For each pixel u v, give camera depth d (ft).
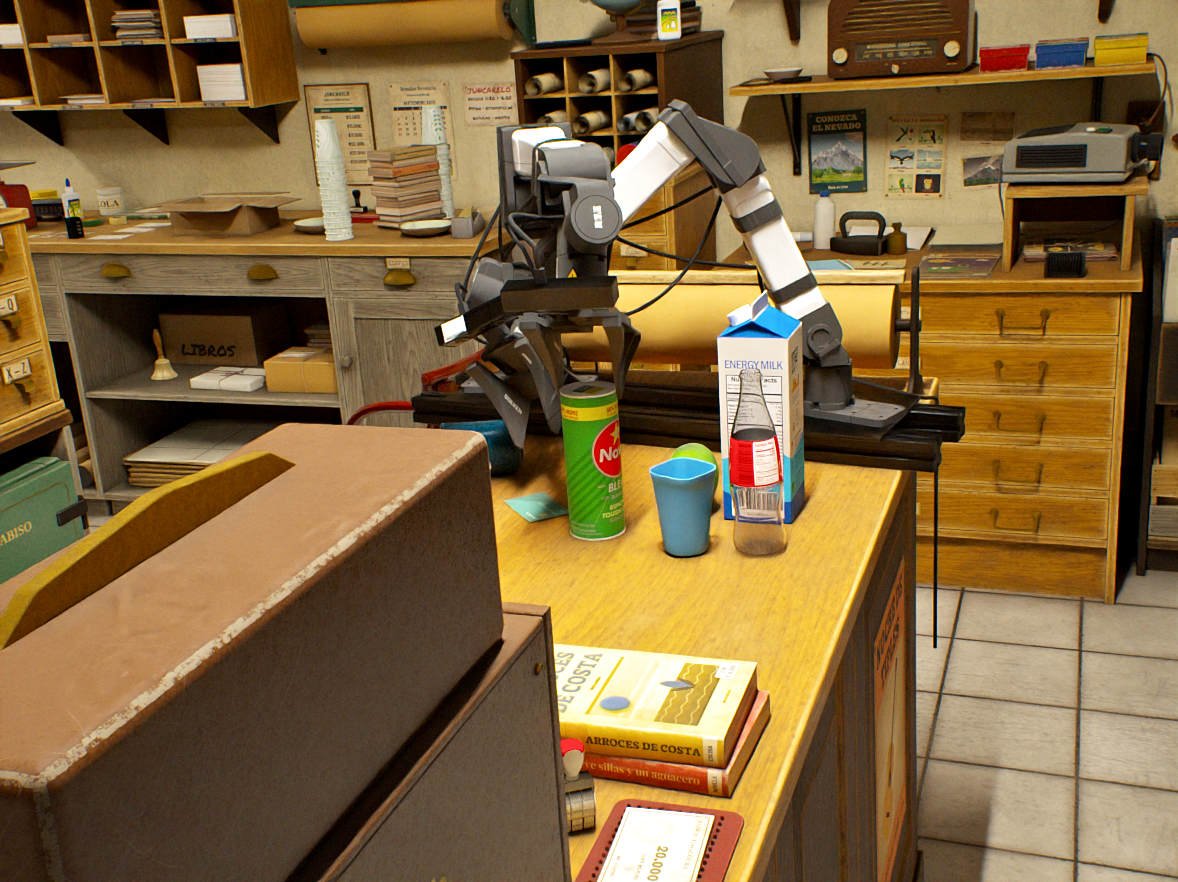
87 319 14.754
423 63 14.473
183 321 15.478
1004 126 12.860
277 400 14.037
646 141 5.837
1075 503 11.551
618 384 5.289
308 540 1.760
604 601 4.895
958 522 11.916
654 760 3.748
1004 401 11.467
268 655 1.597
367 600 1.812
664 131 5.769
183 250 13.742
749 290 6.967
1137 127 11.313
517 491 6.020
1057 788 9.248
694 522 5.149
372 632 1.829
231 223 13.952
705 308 6.978
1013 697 10.372
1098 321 11.042
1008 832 8.822
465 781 2.068
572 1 13.773
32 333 8.991
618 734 3.751
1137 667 10.709
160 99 14.982
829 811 5.081
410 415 13.602
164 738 1.426
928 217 13.331
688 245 12.527
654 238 12.150
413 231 13.110
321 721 1.717
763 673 4.326
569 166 5.205
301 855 1.691
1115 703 10.226
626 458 6.343
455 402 6.857
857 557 5.123
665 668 4.049
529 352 5.668
